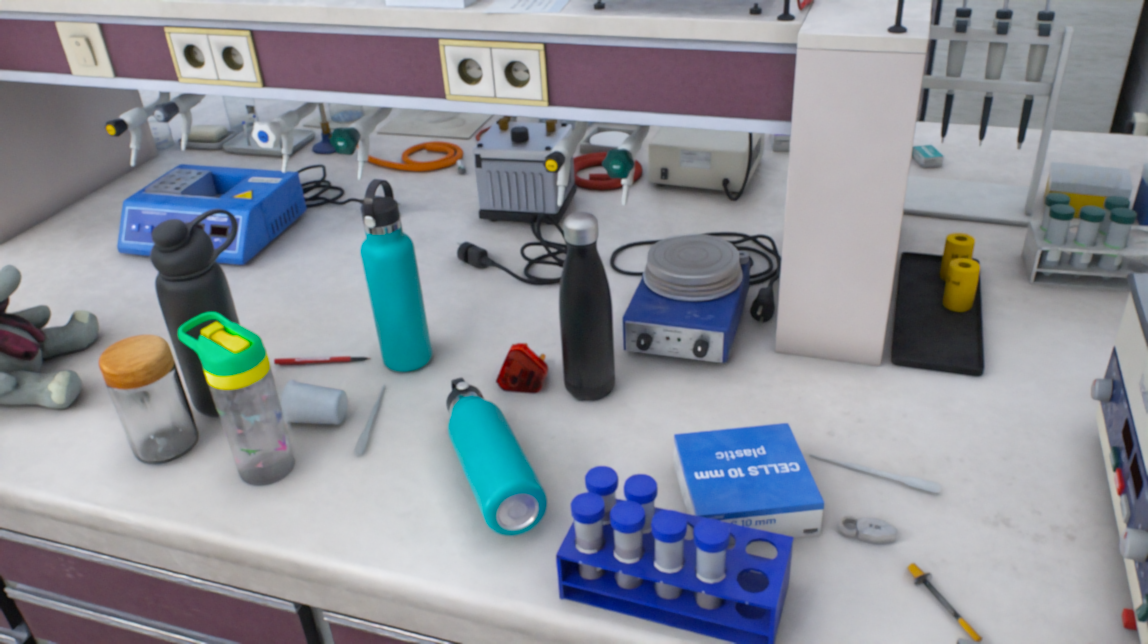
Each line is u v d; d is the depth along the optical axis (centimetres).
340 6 132.7
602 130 207.5
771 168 189.3
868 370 129.9
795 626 94.2
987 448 115.1
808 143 117.1
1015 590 96.6
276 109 235.3
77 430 127.6
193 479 117.8
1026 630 92.4
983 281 148.3
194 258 115.9
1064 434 116.6
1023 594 96.1
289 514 111.6
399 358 133.3
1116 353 109.2
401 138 213.9
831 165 117.6
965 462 113.2
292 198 176.1
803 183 120.1
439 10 128.1
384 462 118.7
